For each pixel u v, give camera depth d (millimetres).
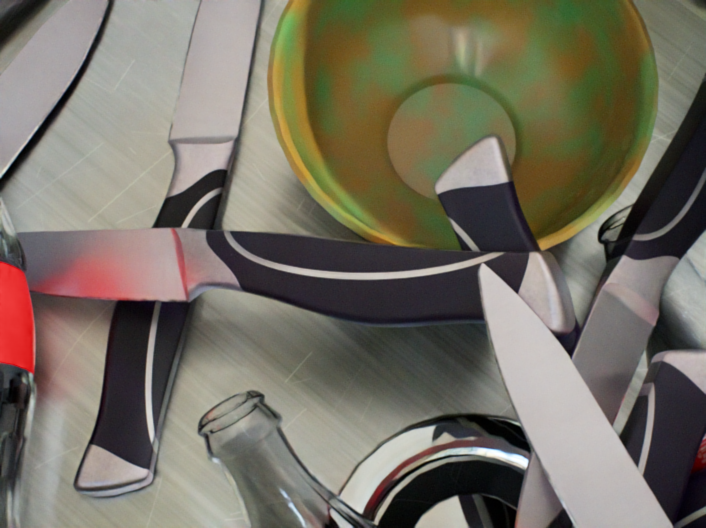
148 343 489
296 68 484
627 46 479
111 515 487
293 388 499
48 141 523
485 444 493
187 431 495
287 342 503
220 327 505
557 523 487
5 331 459
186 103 519
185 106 519
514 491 489
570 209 485
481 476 491
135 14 537
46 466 491
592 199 470
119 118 526
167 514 487
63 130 524
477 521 484
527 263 419
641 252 453
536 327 415
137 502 488
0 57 530
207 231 465
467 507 485
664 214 462
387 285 436
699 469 455
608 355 438
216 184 507
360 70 513
